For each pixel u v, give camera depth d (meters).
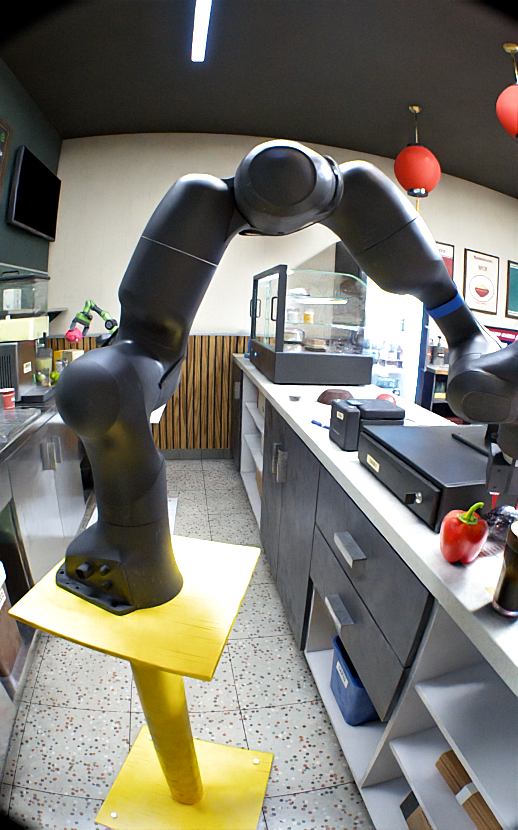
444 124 2.373
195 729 1.163
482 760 0.486
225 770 0.992
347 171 0.442
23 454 1.383
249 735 1.159
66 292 3.143
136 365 0.496
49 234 2.749
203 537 2.489
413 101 2.117
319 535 1.249
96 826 0.693
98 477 0.547
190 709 1.253
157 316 0.491
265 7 1.237
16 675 1.077
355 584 0.963
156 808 0.806
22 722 1.010
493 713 0.591
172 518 2.663
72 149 2.771
